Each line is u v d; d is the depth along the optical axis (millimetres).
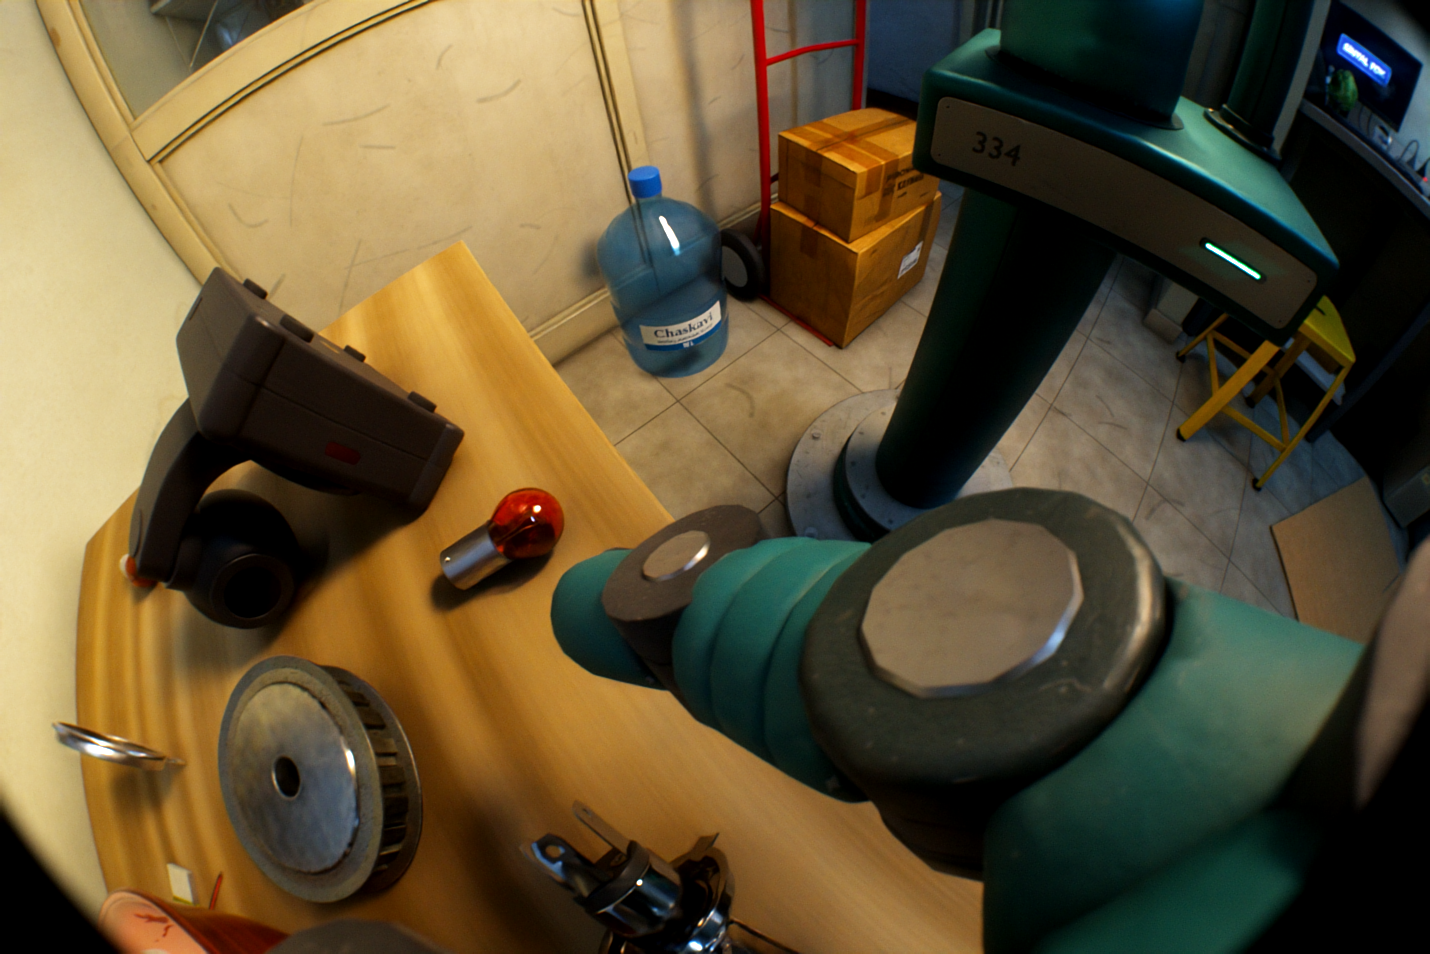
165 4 434
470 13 619
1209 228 156
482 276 251
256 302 108
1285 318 133
